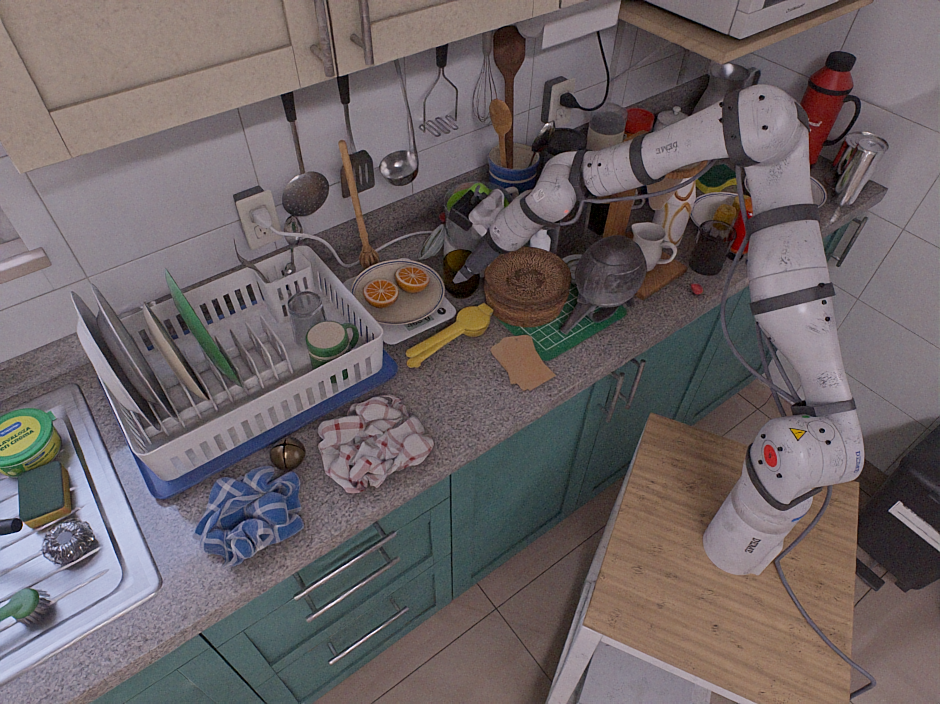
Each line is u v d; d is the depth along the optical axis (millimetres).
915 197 1602
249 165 1207
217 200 1212
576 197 1010
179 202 1169
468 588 1736
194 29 719
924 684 1688
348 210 1418
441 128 1433
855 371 1962
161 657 998
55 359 1192
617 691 1446
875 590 1817
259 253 1346
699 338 1624
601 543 1554
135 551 984
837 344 775
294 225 1247
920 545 1706
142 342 1209
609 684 1456
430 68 1316
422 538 1349
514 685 1684
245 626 1101
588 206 1586
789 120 763
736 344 1856
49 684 862
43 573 968
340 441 1082
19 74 641
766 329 812
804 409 800
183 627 912
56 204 1043
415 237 1503
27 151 687
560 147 1511
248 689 1274
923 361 1773
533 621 1793
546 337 1286
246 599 965
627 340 1285
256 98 803
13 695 853
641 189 1583
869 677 890
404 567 1389
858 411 2017
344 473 1051
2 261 1042
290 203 1267
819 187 1613
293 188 1245
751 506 864
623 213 1388
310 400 1157
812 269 770
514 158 1524
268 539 966
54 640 897
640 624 936
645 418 1771
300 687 1461
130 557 978
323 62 788
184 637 925
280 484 1040
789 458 763
